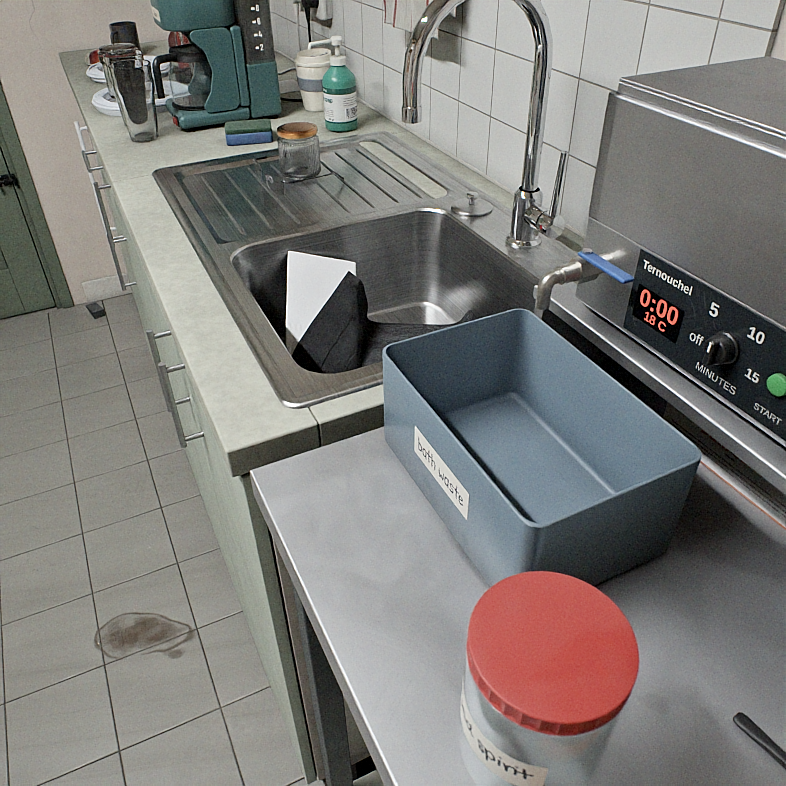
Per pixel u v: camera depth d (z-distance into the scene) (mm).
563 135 1013
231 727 1348
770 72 534
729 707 461
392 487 630
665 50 804
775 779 424
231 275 951
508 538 481
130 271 1847
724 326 495
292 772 1279
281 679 996
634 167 529
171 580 1629
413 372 651
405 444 622
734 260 472
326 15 1635
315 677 840
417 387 665
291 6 1879
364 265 1133
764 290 457
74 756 1304
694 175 481
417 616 522
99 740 1328
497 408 714
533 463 649
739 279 472
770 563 556
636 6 824
